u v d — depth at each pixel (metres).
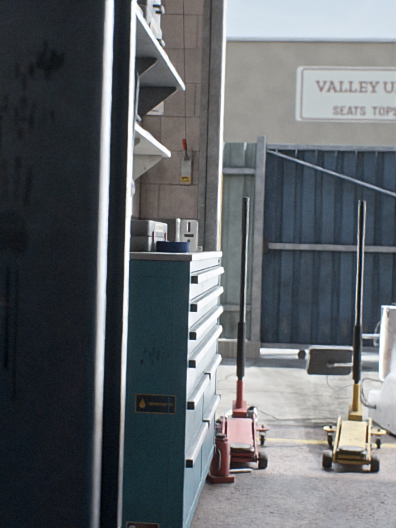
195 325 3.031
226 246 9.010
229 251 8.980
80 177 1.512
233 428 4.827
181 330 2.774
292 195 9.008
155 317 2.780
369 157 8.930
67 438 1.521
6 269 1.526
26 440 1.527
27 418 1.527
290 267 9.019
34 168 1.519
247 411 5.479
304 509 3.855
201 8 5.503
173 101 5.527
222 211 9.004
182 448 2.778
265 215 9.036
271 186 9.026
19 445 1.529
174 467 2.781
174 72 4.092
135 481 2.792
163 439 2.782
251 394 6.789
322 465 4.576
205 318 3.345
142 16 3.480
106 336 1.785
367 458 4.520
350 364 5.845
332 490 4.169
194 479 3.170
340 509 3.870
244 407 5.141
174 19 5.520
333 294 9.010
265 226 9.037
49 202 1.518
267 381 7.464
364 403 5.735
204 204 5.513
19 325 1.526
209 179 5.383
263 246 8.967
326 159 8.971
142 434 2.788
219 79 5.370
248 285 8.988
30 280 1.523
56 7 1.512
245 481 4.283
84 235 1.513
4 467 1.532
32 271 1.522
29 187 1.521
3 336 1.529
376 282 8.968
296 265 9.041
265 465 4.516
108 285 1.815
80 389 1.517
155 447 2.785
